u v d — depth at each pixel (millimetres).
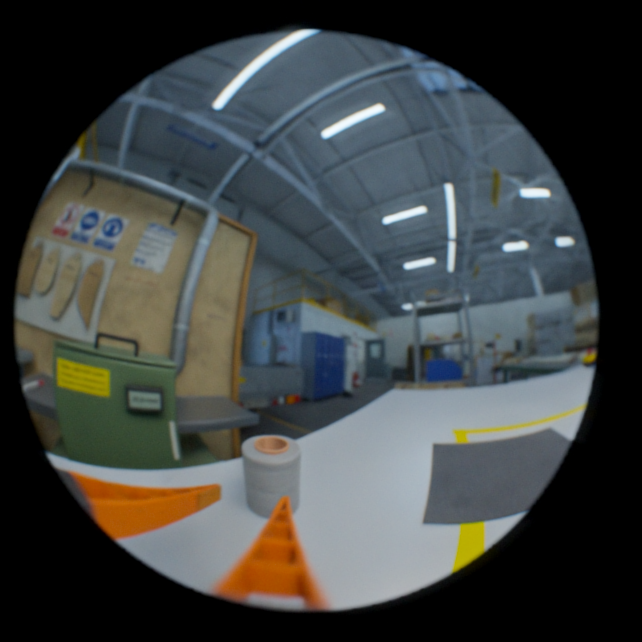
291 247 8775
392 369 8408
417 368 1325
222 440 848
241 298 1104
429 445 210
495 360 2478
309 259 9884
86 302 355
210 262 963
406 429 305
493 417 210
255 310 6681
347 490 139
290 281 8421
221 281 1018
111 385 192
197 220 883
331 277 11577
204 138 1657
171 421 284
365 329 8093
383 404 552
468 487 73
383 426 346
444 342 1232
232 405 615
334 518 93
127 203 488
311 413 3080
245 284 1138
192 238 864
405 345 8206
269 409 3182
